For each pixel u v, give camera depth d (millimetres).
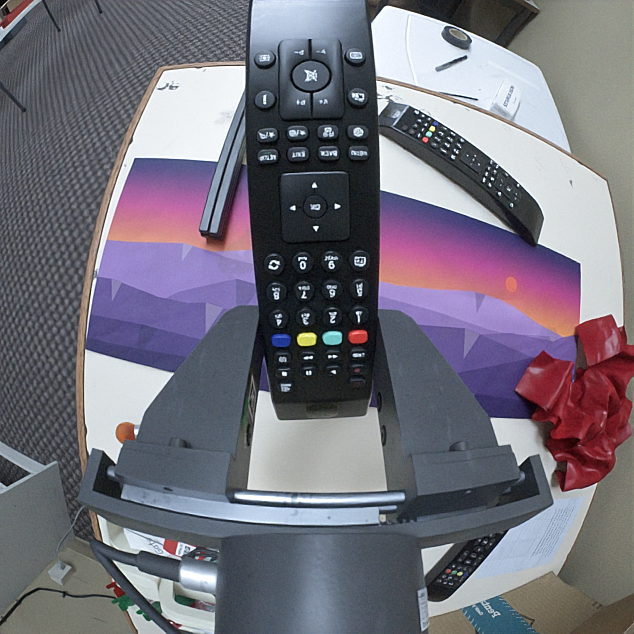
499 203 293
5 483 816
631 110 270
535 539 307
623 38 162
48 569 559
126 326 265
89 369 261
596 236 340
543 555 309
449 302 300
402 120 289
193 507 75
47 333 914
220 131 287
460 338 299
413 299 296
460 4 829
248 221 282
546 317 314
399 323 136
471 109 323
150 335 267
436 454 84
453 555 274
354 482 284
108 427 260
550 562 311
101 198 964
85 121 959
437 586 267
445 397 108
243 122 265
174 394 103
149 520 68
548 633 161
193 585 62
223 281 277
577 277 325
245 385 108
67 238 940
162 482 72
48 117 928
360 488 285
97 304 262
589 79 356
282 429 280
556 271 320
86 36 954
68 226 942
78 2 926
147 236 271
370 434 288
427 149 288
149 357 266
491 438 95
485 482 76
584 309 328
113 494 82
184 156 281
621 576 191
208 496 75
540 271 316
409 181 306
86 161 958
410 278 296
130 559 65
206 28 1042
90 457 78
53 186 934
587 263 333
